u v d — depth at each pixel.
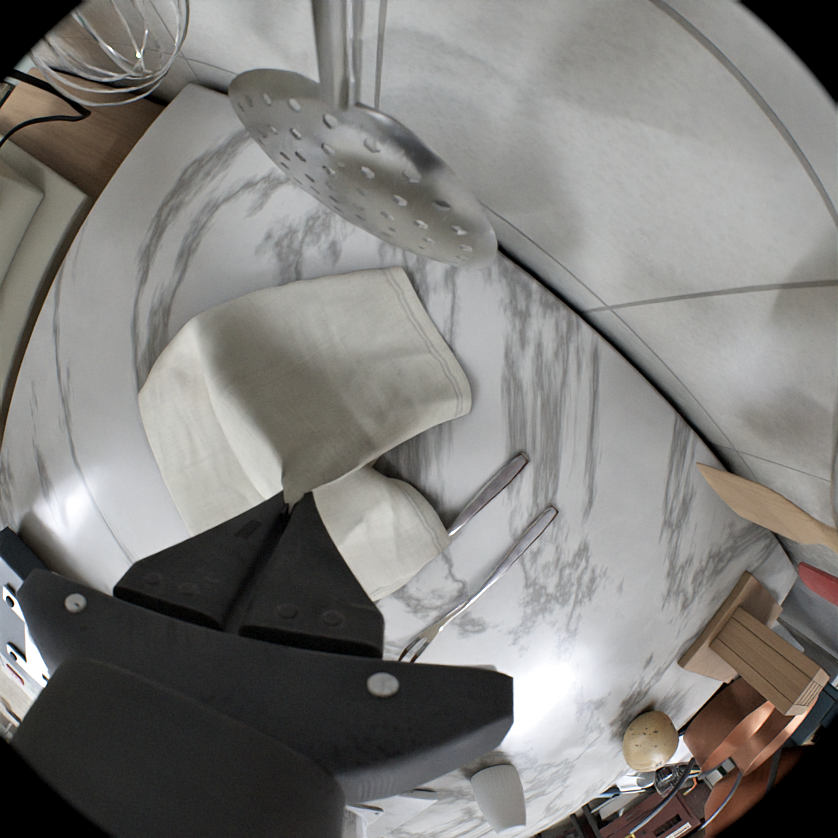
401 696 0.062
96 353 0.190
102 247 0.181
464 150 0.145
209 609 0.078
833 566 0.195
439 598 0.230
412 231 0.112
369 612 0.088
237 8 0.093
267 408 0.162
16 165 0.191
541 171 0.129
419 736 0.054
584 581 0.240
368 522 0.208
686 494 0.241
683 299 0.137
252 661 0.064
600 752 0.283
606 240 0.143
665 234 0.112
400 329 0.204
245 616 0.081
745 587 0.255
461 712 0.060
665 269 0.130
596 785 0.301
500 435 0.220
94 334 0.188
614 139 0.089
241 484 0.208
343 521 0.210
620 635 0.253
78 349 0.188
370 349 0.200
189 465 0.201
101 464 0.199
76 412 0.193
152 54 0.150
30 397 0.186
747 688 0.316
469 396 0.210
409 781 0.052
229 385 0.157
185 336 0.174
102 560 0.206
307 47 0.114
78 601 0.061
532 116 0.102
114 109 0.227
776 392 0.130
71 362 0.188
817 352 0.087
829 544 0.077
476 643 0.239
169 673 0.054
